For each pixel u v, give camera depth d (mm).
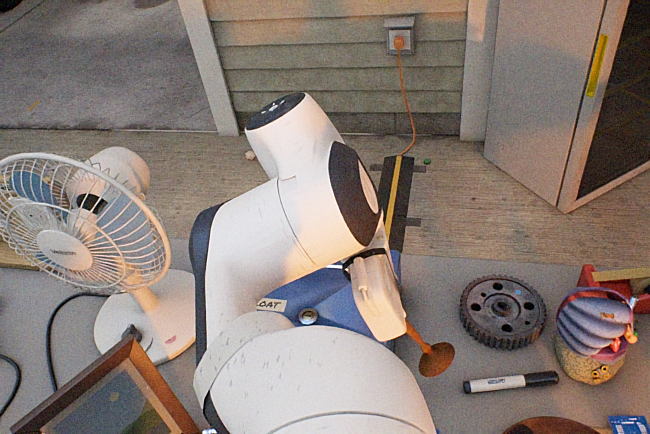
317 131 503
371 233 479
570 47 1669
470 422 755
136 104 3081
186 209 2337
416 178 2288
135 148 2744
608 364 749
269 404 274
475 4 2009
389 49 2200
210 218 491
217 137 2720
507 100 2026
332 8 2170
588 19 1570
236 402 306
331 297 828
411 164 2357
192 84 3170
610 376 760
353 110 2481
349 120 2550
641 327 828
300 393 268
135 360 688
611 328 692
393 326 590
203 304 421
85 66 3548
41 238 719
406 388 282
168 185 2480
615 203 2033
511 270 940
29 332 980
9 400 874
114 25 4010
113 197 772
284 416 261
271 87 2489
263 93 2534
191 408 827
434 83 2303
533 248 1925
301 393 267
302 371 280
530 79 1876
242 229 471
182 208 2345
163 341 899
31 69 3625
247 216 473
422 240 2023
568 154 1872
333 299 825
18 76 3570
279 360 298
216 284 435
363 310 580
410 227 2081
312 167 468
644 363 785
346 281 848
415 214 2130
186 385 857
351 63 2318
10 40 4062
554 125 1865
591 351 709
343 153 491
